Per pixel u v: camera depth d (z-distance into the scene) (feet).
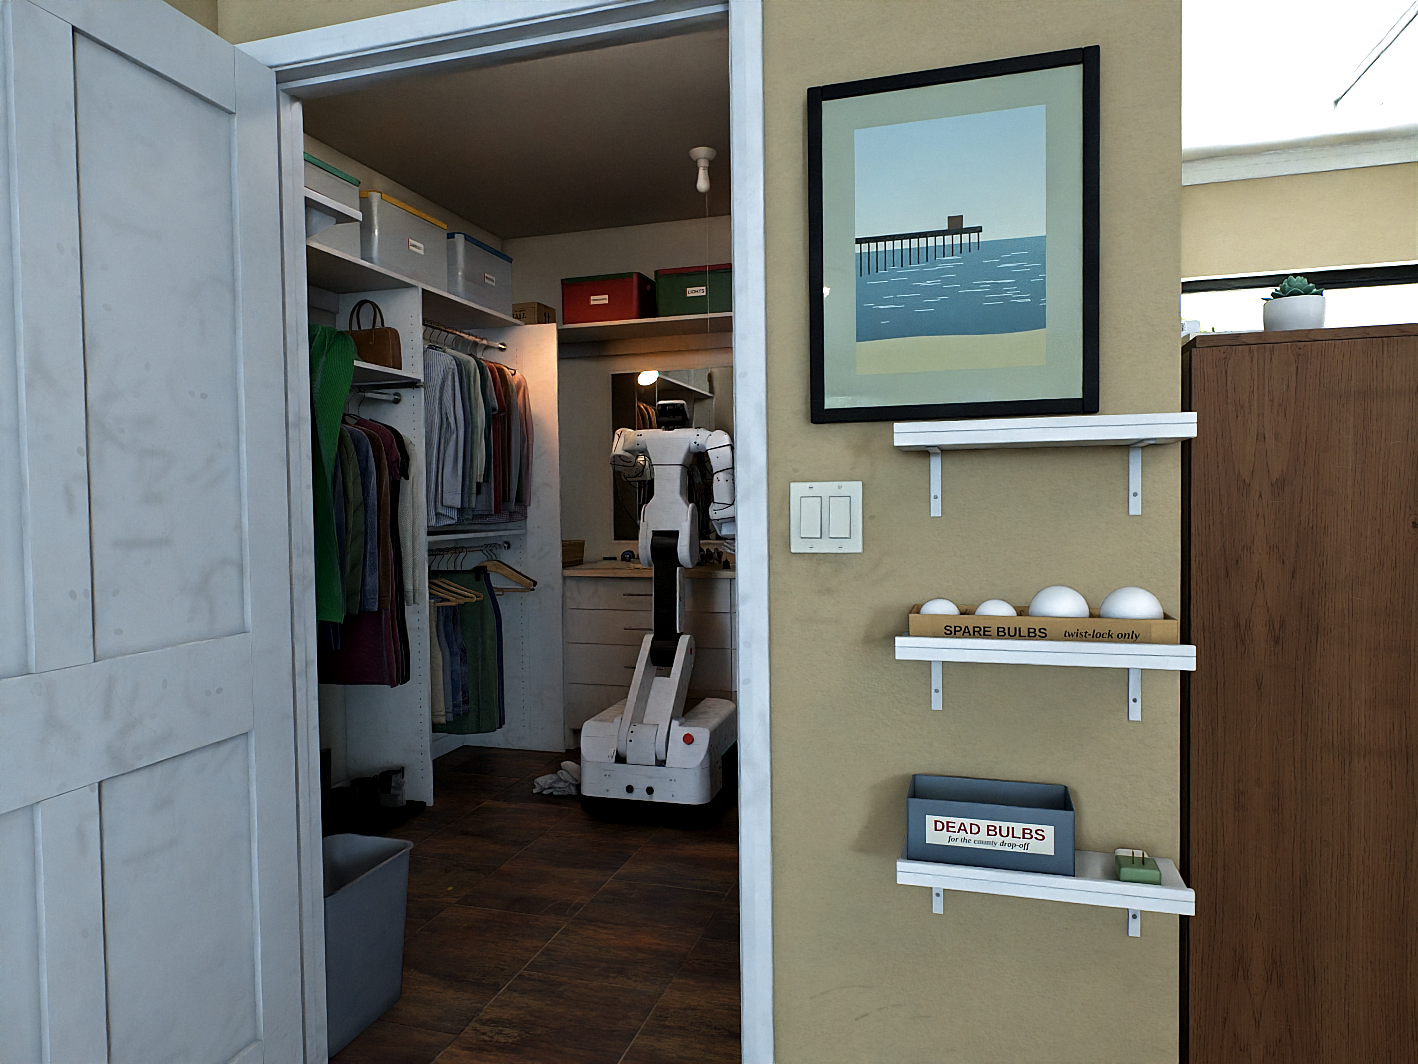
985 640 4.063
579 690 14.664
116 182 4.616
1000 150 4.376
